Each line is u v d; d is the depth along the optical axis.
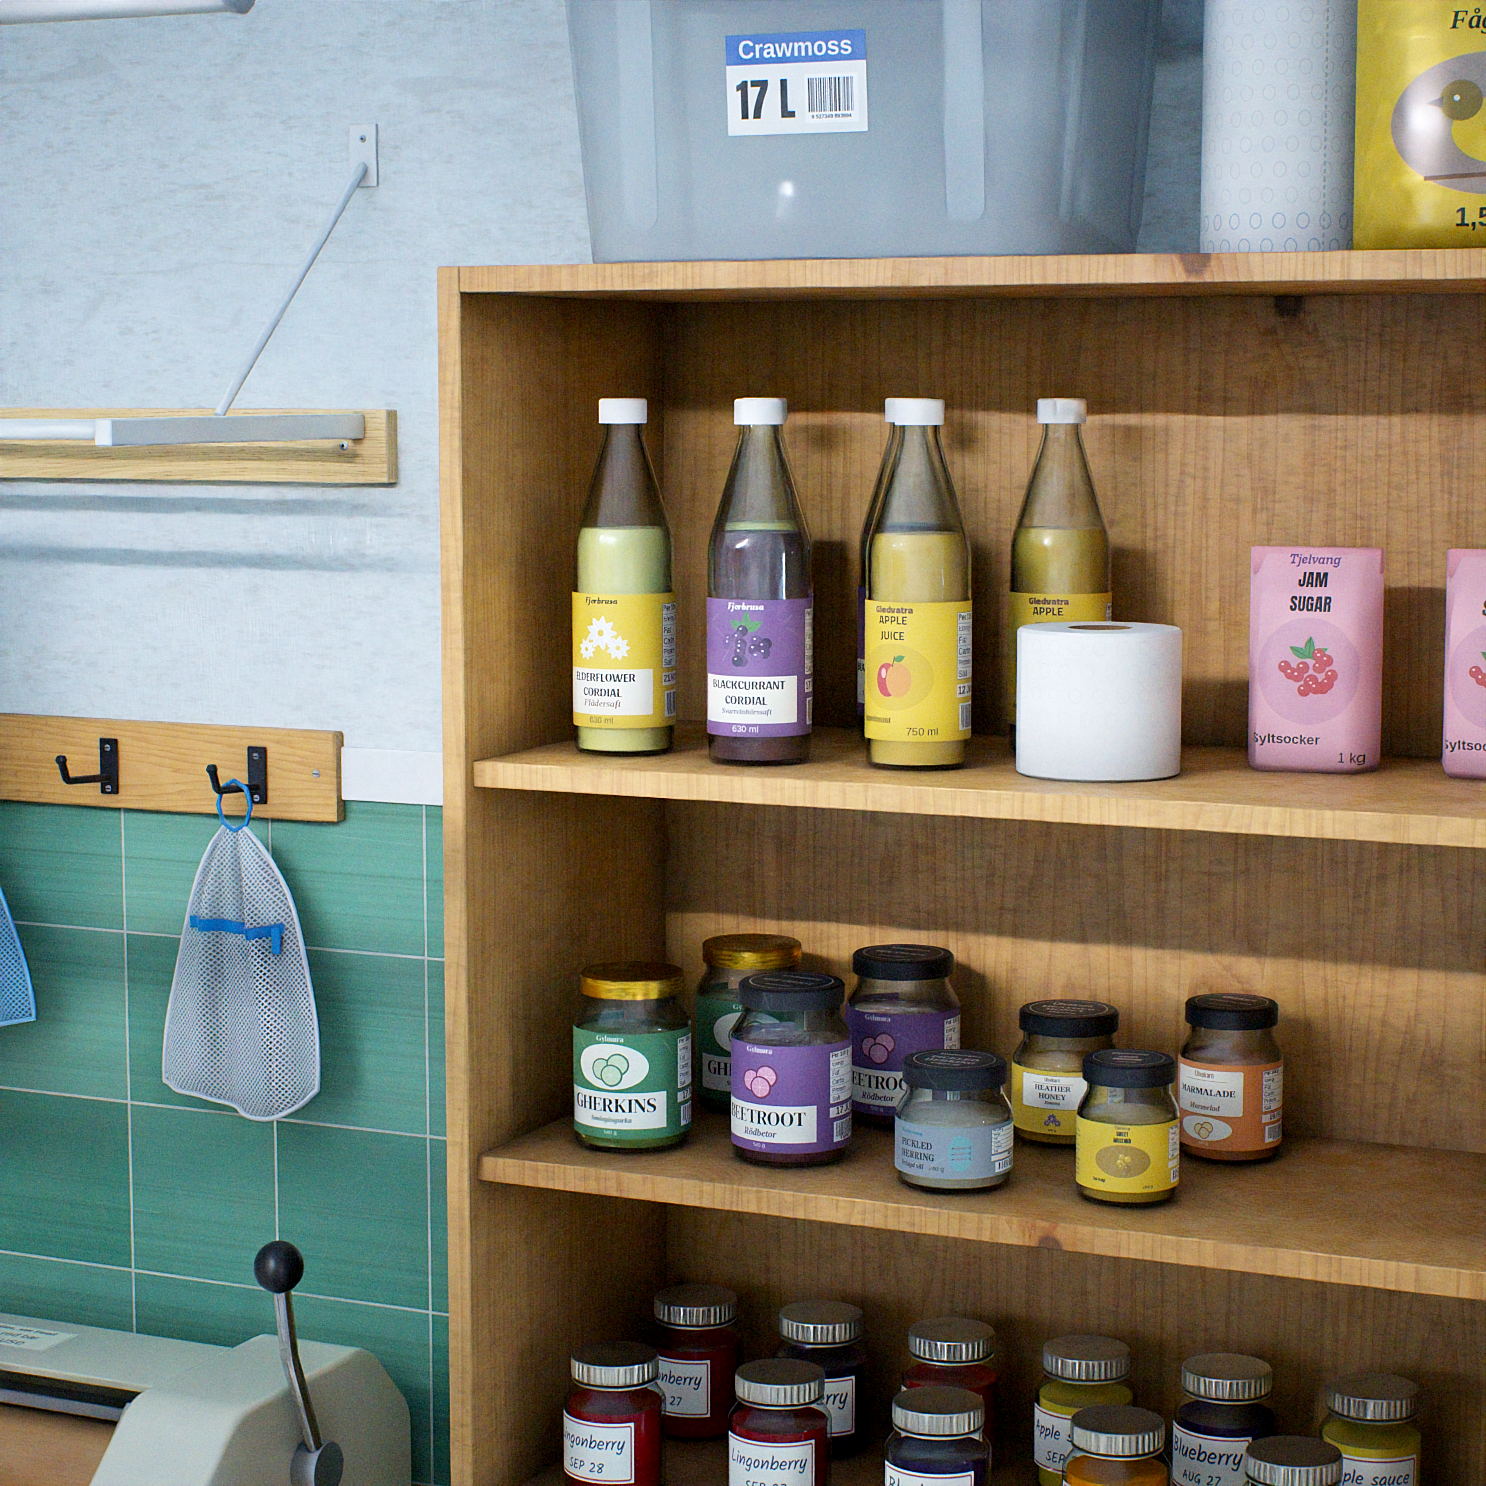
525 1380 2.297
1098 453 2.286
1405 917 2.227
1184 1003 2.302
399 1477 2.589
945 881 2.371
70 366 2.675
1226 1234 2.009
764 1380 2.206
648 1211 2.471
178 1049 2.628
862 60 2.039
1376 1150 2.228
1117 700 2.055
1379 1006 2.241
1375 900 2.235
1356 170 1.998
